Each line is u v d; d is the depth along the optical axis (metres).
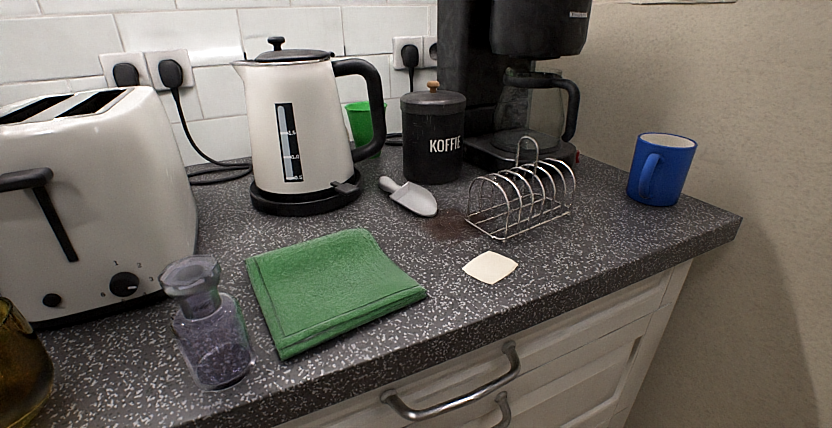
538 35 0.549
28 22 0.560
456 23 0.659
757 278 0.574
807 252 0.507
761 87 0.523
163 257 0.366
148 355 0.314
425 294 0.380
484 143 0.711
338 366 0.304
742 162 0.566
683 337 0.714
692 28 0.595
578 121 0.868
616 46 0.735
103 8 0.593
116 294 0.338
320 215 0.544
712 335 0.659
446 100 0.577
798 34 0.471
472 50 0.671
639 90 0.708
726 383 0.647
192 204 0.501
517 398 0.544
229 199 0.599
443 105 0.573
